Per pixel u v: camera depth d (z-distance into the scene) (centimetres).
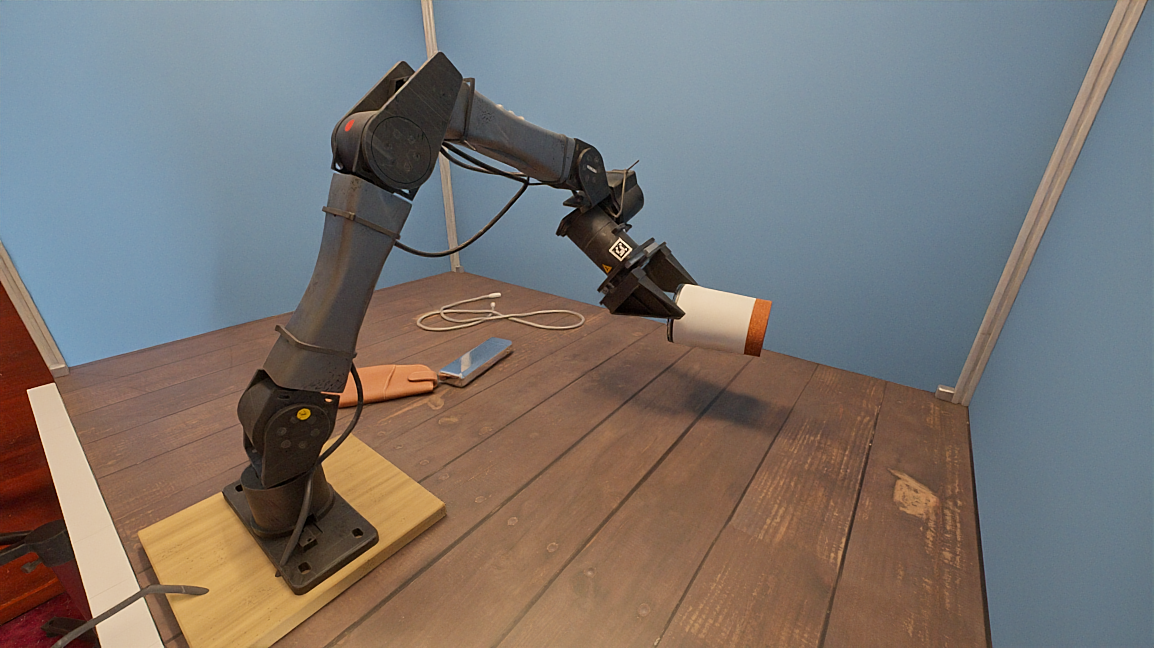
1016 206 58.5
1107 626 23.0
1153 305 27.9
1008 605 34.4
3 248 67.6
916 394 70.3
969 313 64.9
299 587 36.5
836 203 70.7
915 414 65.0
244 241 92.9
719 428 61.5
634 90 85.2
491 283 125.2
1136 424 25.8
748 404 67.3
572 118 95.6
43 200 70.7
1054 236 51.8
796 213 74.6
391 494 47.3
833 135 68.1
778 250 78.2
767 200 76.8
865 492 50.4
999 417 50.7
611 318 100.3
